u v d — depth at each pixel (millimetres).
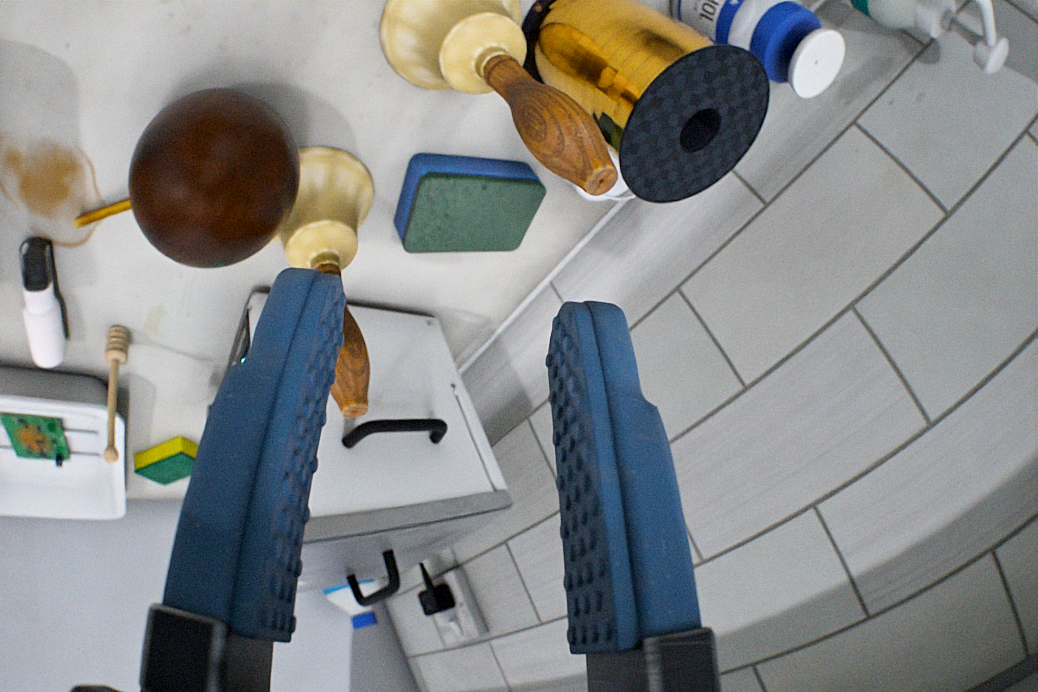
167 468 415
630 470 59
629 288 389
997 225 175
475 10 172
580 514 61
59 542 372
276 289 67
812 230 276
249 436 51
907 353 224
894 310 232
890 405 231
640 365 376
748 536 293
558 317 86
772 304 298
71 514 367
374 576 393
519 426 469
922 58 199
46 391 245
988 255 181
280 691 454
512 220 322
